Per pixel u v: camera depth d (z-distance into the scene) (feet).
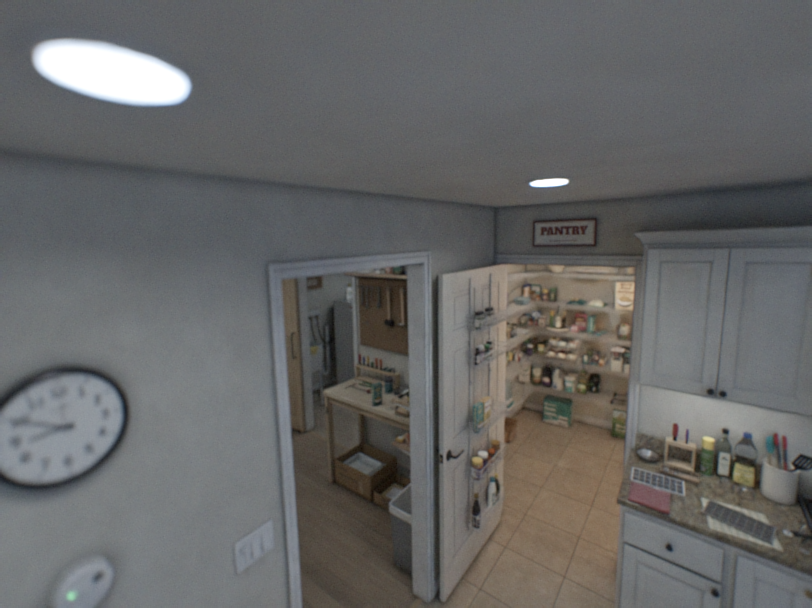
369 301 13.059
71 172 3.278
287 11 1.231
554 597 8.666
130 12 1.231
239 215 4.480
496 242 10.109
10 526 3.150
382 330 12.847
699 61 1.683
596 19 1.323
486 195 7.026
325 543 10.359
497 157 3.616
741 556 6.006
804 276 5.959
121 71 1.588
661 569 6.670
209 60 1.551
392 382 12.153
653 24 1.370
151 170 3.738
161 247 3.851
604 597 8.658
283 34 1.367
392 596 8.780
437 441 8.460
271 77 1.722
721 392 6.648
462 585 9.008
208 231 4.209
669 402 8.125
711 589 6.266
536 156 3.606
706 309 6.726
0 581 3.135
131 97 1.856
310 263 5.290
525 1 1.209
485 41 1.449
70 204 3.285
